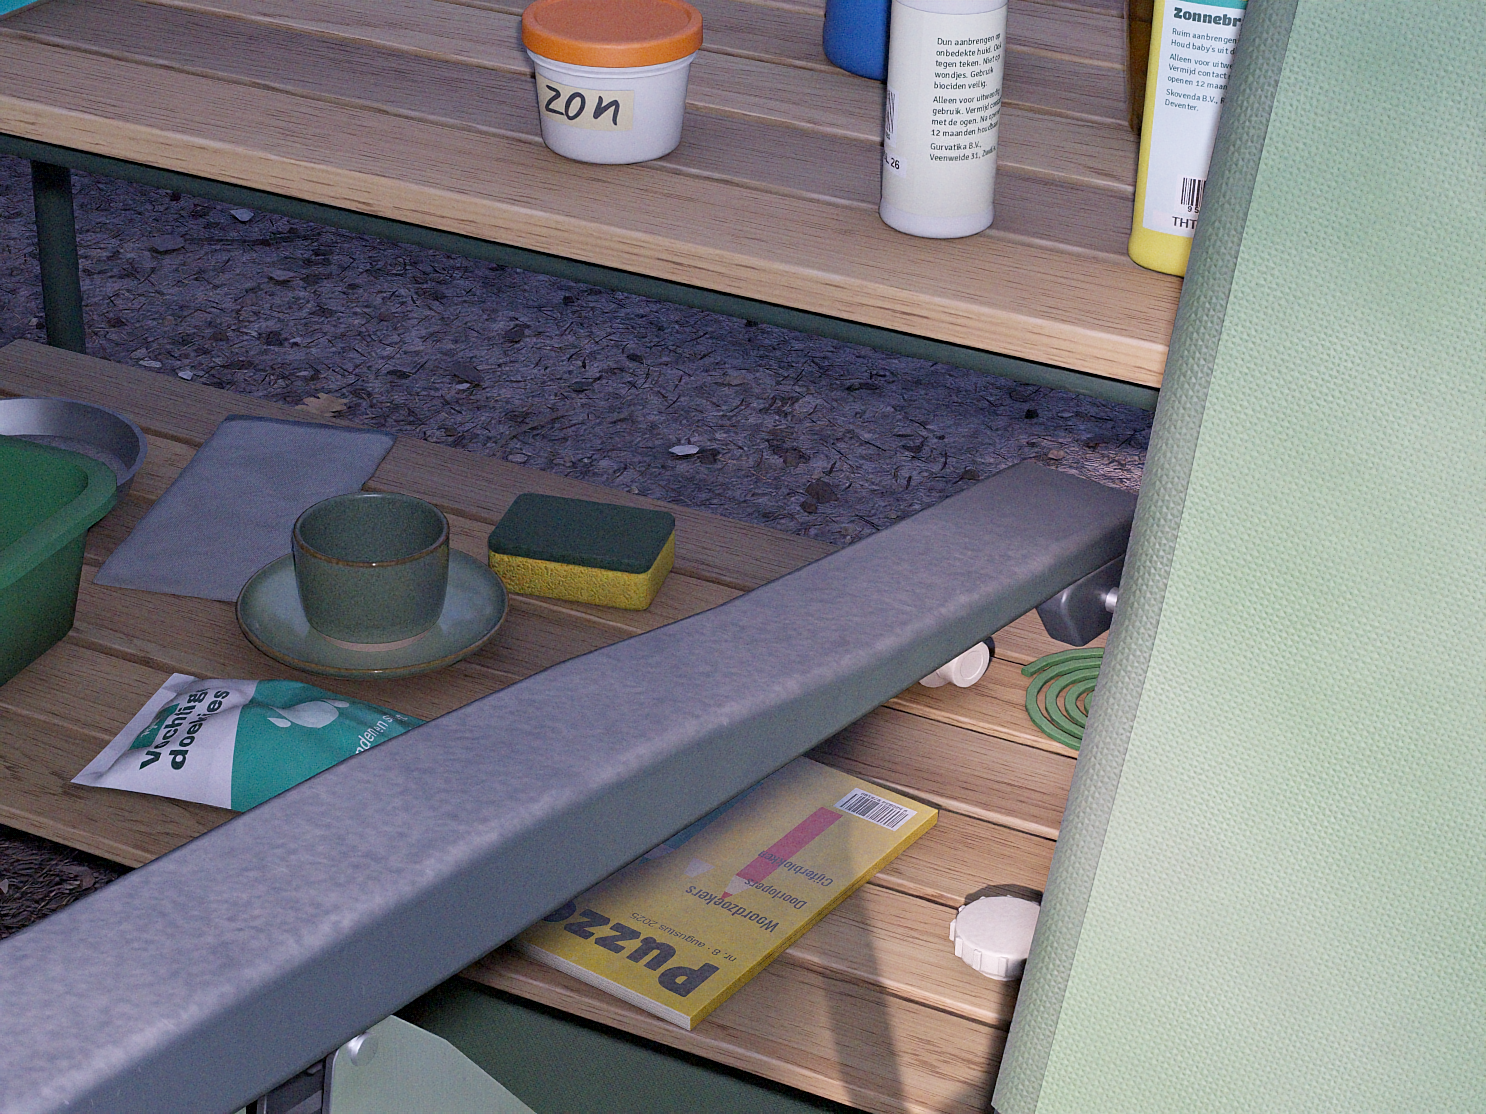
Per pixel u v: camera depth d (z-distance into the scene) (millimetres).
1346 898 862
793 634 765
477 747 669
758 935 1346
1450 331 825
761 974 1333
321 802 636
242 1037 572
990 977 1335
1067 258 1030
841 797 1450
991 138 1033
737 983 1319
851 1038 1293
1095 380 1020
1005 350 992
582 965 1322
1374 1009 860
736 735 708
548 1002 1325
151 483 1747
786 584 798
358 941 596
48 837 1432
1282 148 826
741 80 1187
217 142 1109
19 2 1236
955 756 1502
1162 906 880
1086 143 1133
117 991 562
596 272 1095
